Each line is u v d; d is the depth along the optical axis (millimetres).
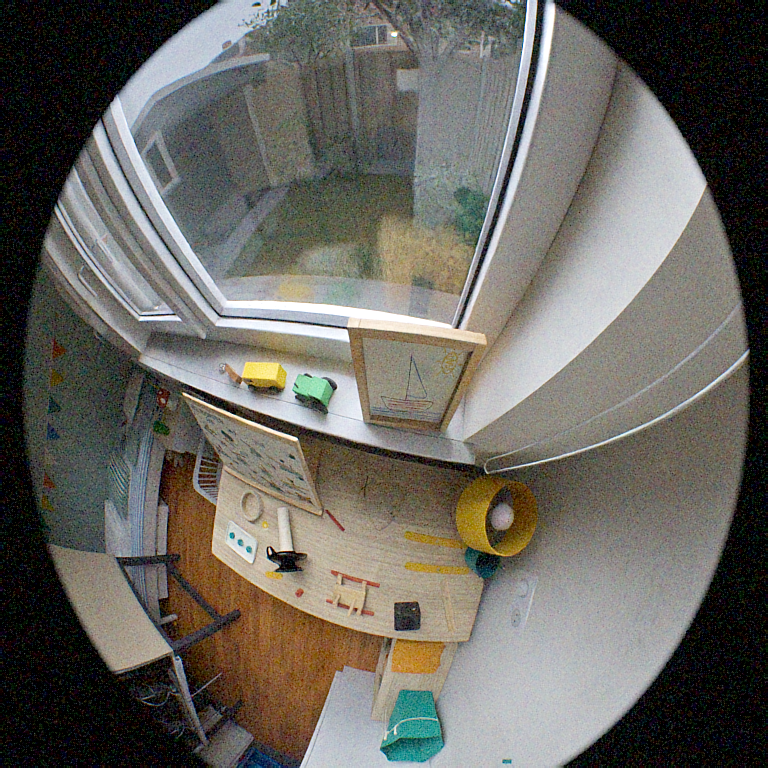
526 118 70
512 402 215
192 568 946
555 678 111
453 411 331
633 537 127
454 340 221
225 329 424
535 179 99
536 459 434
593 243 84
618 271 65
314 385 375
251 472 581
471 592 514
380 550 581
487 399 296
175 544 991
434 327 228
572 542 277
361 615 503
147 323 423
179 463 1204
